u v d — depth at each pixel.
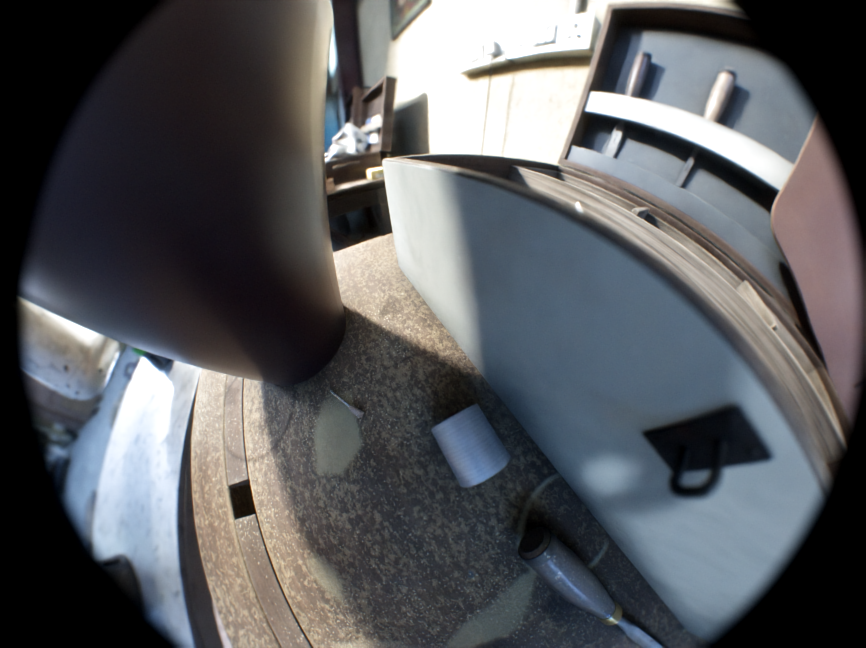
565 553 0.058
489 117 0.449
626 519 0.054
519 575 0.063
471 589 0.058
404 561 0.073
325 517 0.088
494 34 0.226
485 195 0.078
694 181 0.124
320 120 0.068
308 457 0.117
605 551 0.060
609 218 0.157
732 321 0.068
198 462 0.080
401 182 0.147
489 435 0.110
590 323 0.060
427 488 0.113
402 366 0.182
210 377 0.145
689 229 0.139
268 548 0.057
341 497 0.101
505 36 0.197
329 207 0.778
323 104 0.065
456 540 0.086
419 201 0.136
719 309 0.079
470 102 0.461
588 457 0.079
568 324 0.069
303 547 0.067
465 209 0.095
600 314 0.055
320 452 0.122
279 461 0.109
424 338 0.204
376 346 0.196
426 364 0.184
